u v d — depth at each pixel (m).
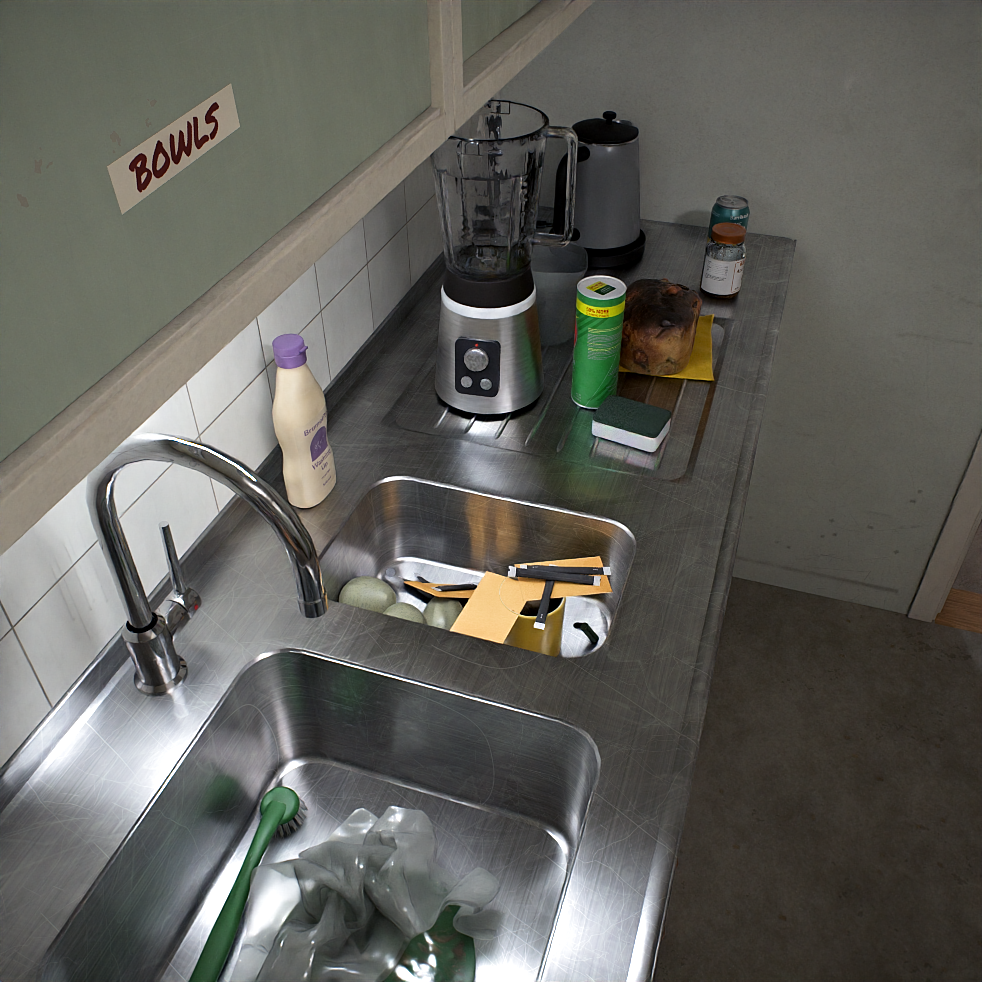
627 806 0.848
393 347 1.472
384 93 0.551
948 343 1.804
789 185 1.719
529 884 0.970
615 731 0.911
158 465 0.974
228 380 1.070
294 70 0.453
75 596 0.890
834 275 1.794
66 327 0.341
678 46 1.635
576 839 0.978
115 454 0.751
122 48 0.339
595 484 1.205
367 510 1.209
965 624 2.210
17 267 0.313
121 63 0.340
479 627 1.066
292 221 0.484
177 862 0.908
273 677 1.009
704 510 1.165
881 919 1.672
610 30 1.654
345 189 0.518
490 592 1.109
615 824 0.834
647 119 1.727
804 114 1.637
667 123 1.720
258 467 1.178
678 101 1.691
